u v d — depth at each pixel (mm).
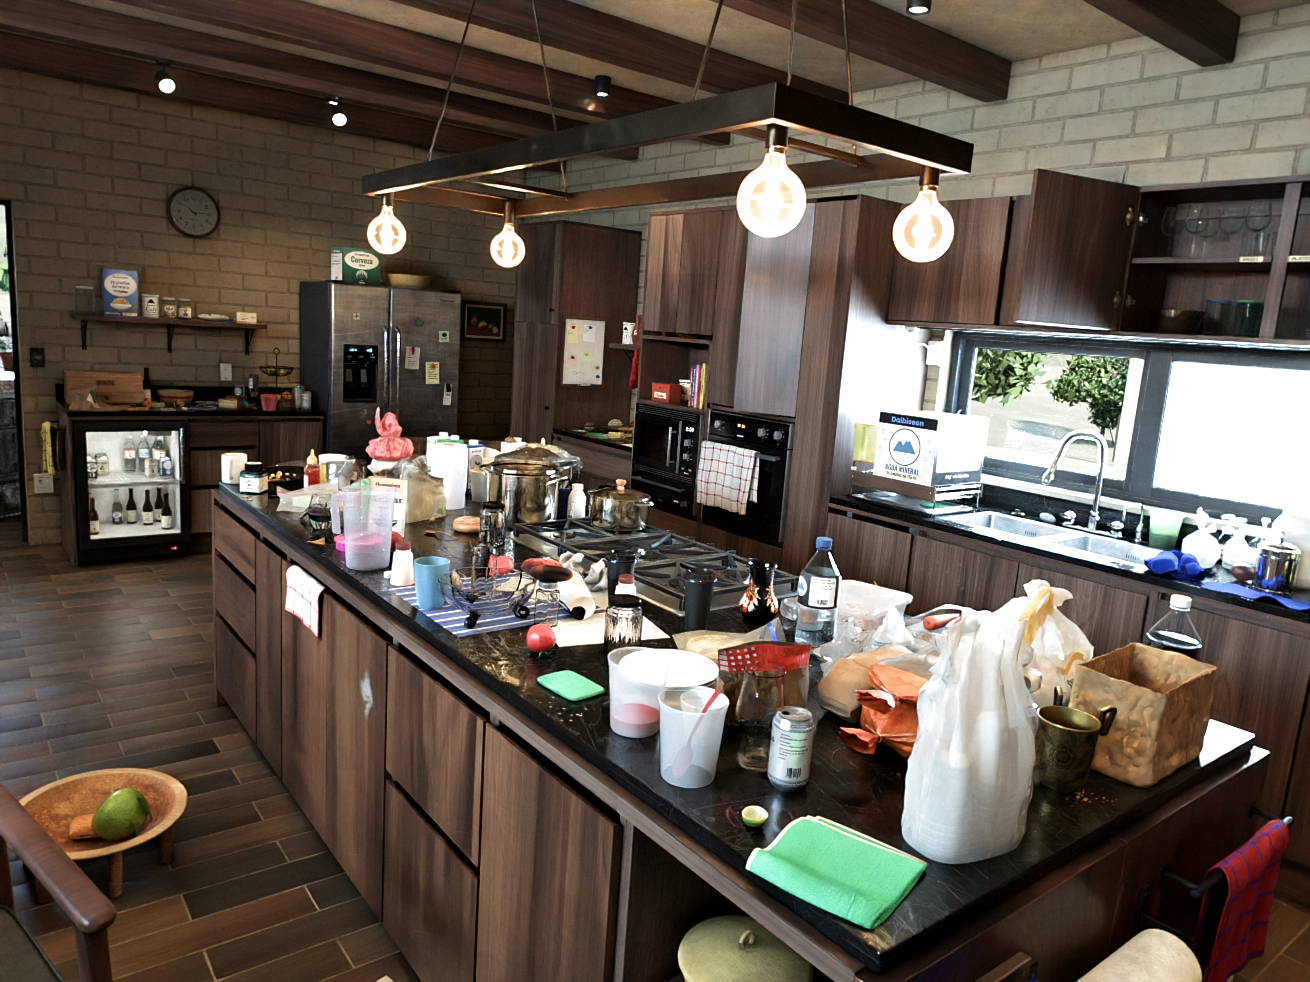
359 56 4129
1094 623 3250
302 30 3930
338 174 6465
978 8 3448
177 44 4436
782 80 4446
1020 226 3675
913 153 1799
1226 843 1733
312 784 2724
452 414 6569
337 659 2485
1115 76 3702
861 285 4063
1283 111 3253
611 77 4781
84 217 5593
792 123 1589
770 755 1455
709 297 4763
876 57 3608
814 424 4239
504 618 2174
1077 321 3312
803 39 3951
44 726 3409
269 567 2963
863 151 4711
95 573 5271
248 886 2567
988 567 3570
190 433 5611
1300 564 3034
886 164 2060
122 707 3609
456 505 3345
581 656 1966
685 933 1588
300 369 6491
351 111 5866
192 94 5305
